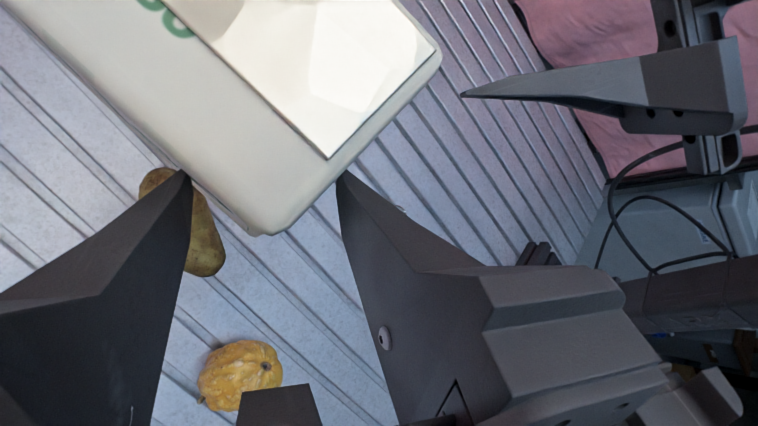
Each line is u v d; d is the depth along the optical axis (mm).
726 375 2704
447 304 69
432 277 73
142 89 65
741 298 321
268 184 72
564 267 65
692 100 115
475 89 131
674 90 118
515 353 57
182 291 361
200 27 67
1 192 291
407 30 82
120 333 70
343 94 76
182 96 67
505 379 54
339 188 123
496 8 674
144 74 65
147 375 83
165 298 92
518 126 682
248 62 70
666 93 119
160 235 87
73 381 56
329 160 76
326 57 75
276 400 54
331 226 458
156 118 66
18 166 307
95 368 62
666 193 1582
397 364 94
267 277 420
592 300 63
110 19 64
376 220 96
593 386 57
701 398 76
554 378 55
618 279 478
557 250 716
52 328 50
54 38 62
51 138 312
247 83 70
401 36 81
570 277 64
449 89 587
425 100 557
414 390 87
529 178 679
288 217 74
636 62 121
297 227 432
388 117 83
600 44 676
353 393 452
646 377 59
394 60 80
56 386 51
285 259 421
